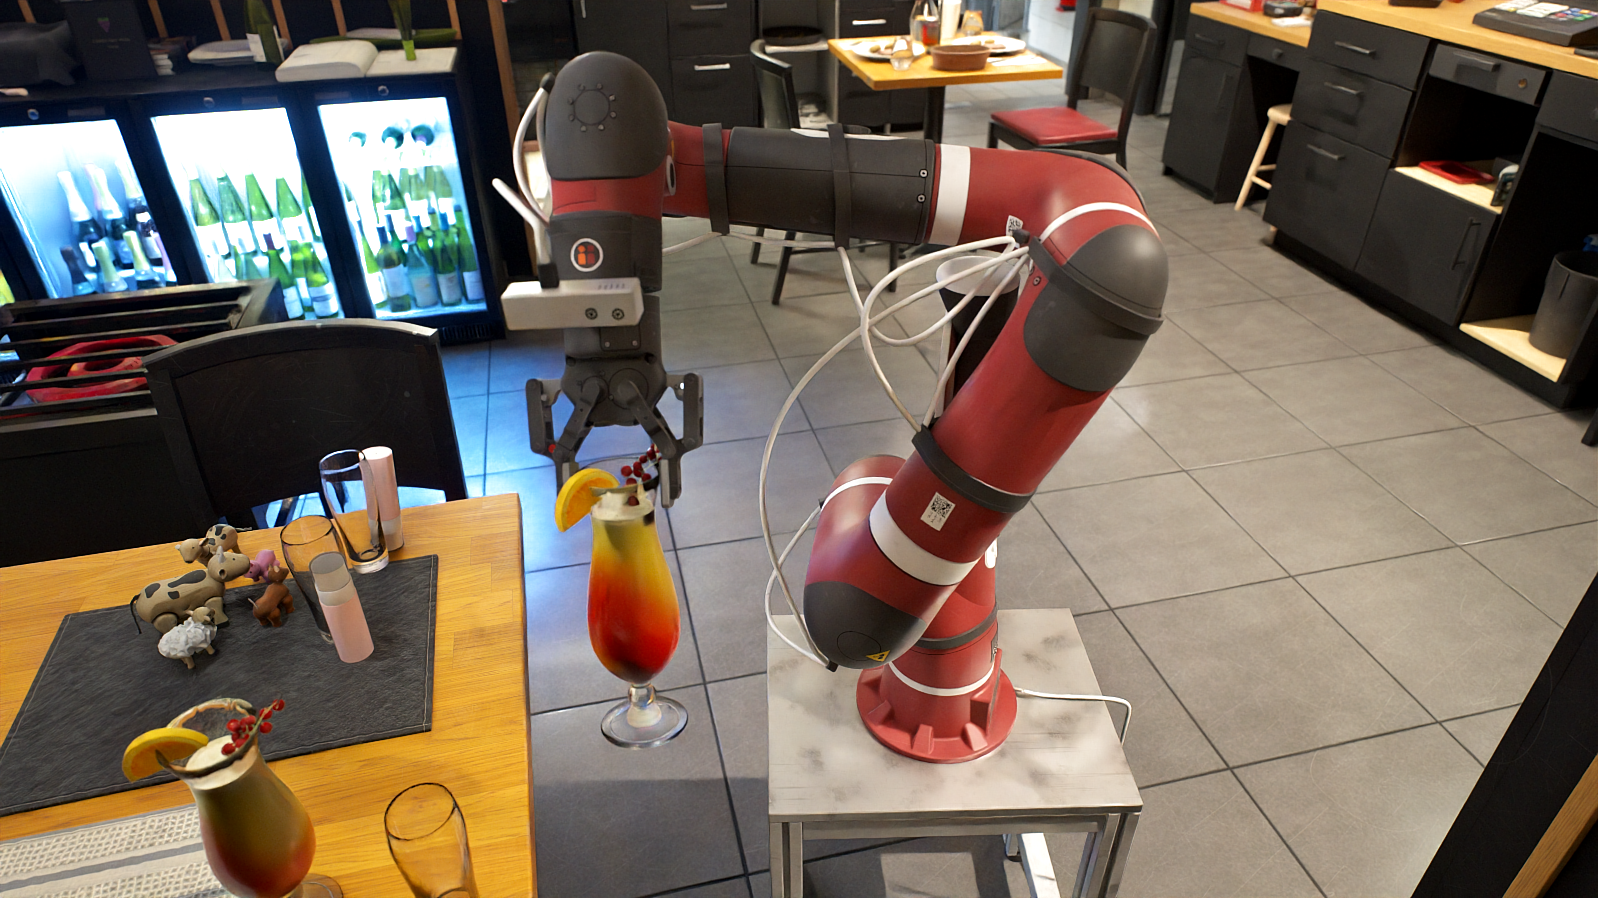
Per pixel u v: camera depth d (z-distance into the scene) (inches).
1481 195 123.12
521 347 133.24
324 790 38.14
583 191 28.65
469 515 52.82
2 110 105.99
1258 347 130.84
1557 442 110.93
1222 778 73.51
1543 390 118.53
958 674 46.63
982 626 45.92
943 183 33.58
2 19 119.30
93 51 111.87
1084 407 30.75
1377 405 118.08
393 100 114.38
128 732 40.43
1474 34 117.55
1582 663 33.23
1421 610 88.37
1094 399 30.69
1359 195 138.05
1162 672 82.49
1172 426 114.67
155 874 35.07
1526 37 115.03
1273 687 80.95
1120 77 155.06
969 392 31.72
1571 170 116.47
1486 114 131.18
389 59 119.06
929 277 151.20
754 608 89.62
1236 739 76.54
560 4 183.13
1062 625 55.80
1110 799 46.07
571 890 66.54
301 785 38.34
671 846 69.27
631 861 68.32
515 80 206.31
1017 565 94.22
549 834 70.18
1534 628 86.29
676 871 67.64
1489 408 117.23
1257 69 164.44
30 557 70.33
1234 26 164.10
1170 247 160.16
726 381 124.78
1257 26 158.76
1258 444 111.29
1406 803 71.49
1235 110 167.84
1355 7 134.23
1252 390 121.40
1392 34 128.96
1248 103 167.44
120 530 70.81
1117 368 30.01
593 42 187.50
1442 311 127.29
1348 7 135.39
